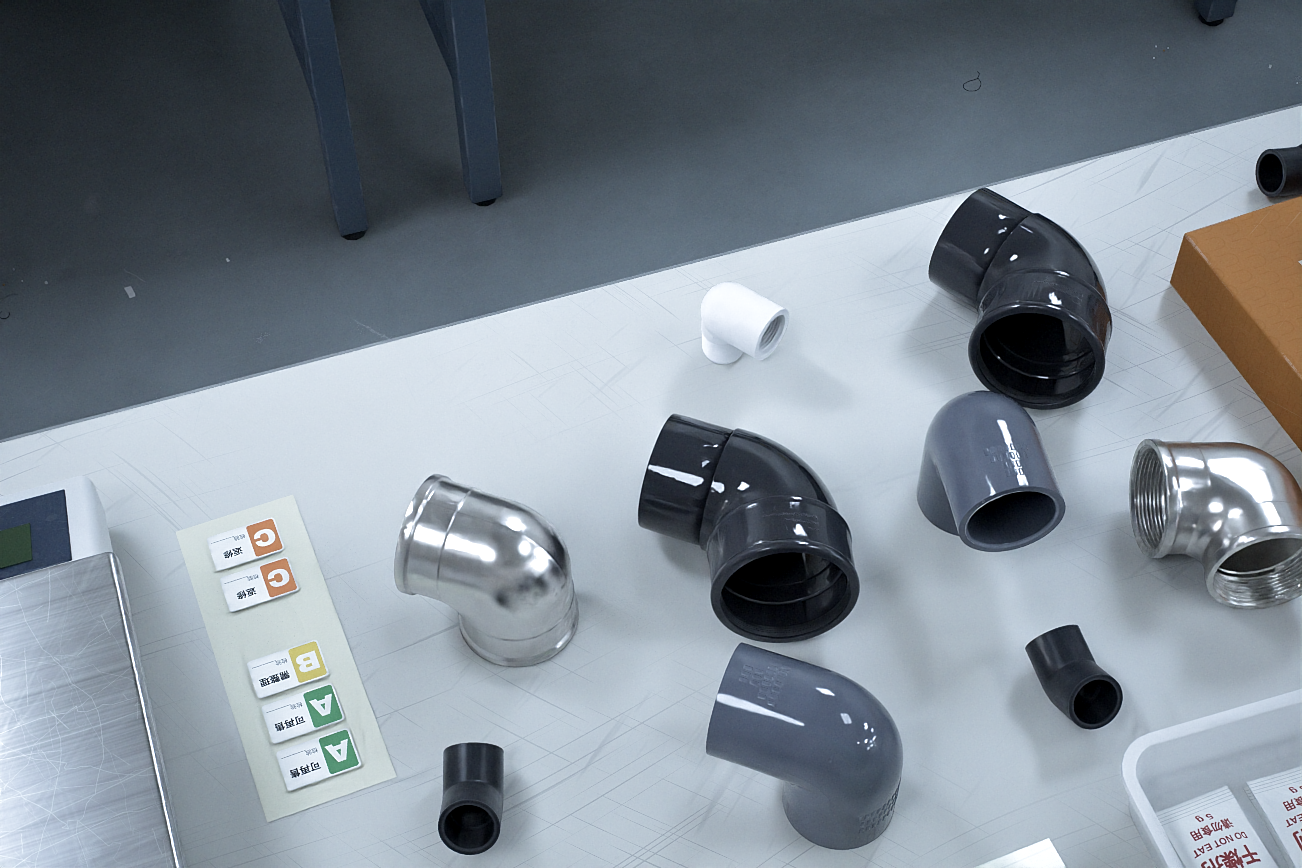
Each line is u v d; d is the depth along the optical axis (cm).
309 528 112.4
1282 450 115.6
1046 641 103.7
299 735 103.7
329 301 231.3
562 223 239.2
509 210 240.6
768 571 109.6
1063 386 117.1
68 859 87.5
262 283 233.2
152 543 111.8
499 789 99.4
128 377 224.2
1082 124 249.8
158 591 109.7
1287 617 108.3
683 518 107.1
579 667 106.5
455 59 222.0
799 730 94.0
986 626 108.0
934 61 257.5
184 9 264.7
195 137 249.0
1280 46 259.0
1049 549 111.2
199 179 244.2
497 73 256.3
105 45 260.1
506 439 116.4
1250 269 118.6
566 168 245.2
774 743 94.4
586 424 117.1
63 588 96.6
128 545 111.7
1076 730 103.9
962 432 105.4
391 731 104.1
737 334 115.5
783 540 101.5
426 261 235.3
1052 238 116.6
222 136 249.1
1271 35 260.4
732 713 94.7
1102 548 111.3
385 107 252.3
